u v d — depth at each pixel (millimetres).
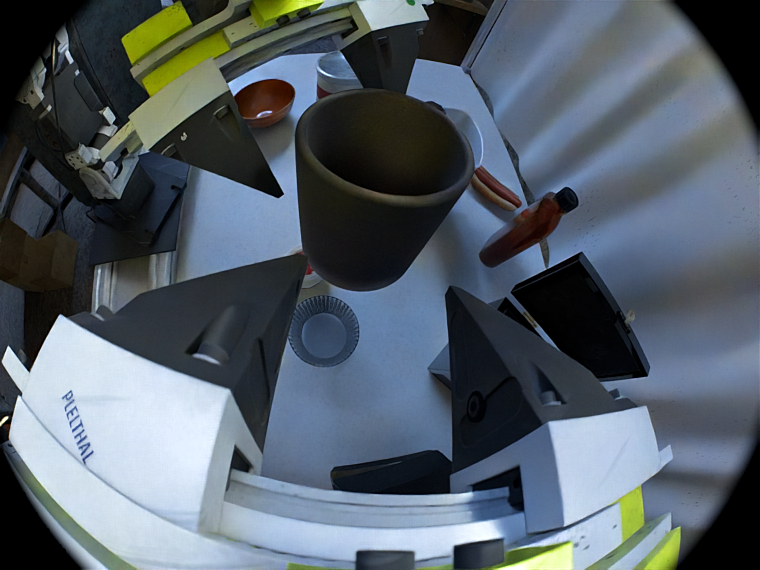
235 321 52
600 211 383
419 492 303
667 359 248
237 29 71
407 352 438
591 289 261
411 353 439
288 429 379
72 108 115
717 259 149
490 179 504
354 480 309
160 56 59
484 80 615
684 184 196
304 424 385
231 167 112
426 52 1200
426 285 469
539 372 58
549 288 314
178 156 93
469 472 57
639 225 298
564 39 300
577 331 319
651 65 156
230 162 110
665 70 134
